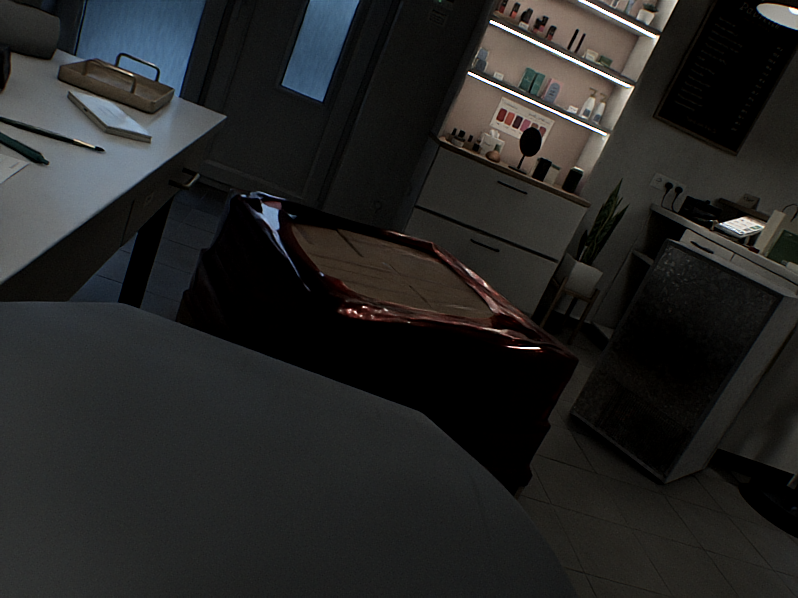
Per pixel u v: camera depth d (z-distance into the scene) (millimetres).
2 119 877
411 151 3823
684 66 3784
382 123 3750
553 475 2322
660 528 2280
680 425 2565
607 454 2680
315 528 63
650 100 3846
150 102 1298
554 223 3633
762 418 3002
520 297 3776
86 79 1264
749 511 2729
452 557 67
